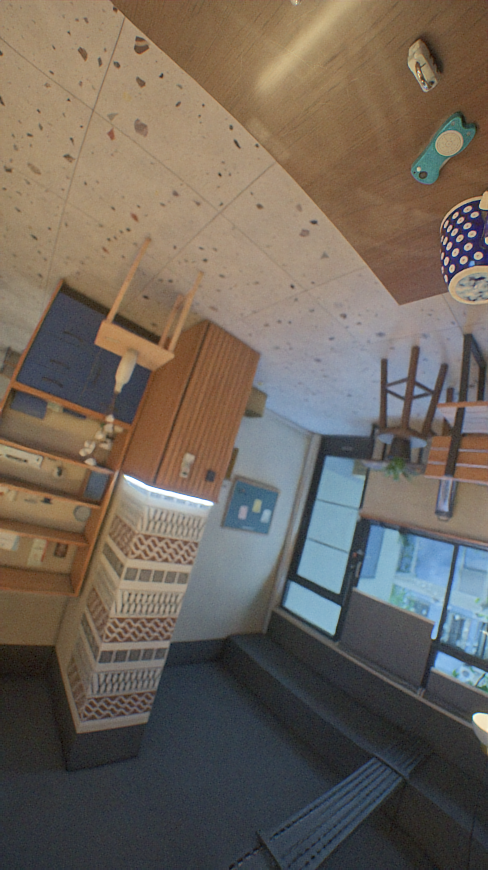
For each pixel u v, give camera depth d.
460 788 1.756
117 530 2.155
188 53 0.233
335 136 0.281
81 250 1.763
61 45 0.717
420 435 1.716
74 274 2.056
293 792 1.854
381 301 1.519
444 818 1.544
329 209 0.369
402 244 0.385
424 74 0.193
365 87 0.229
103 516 2.361
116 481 2.545
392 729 2.391
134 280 1.955
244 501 3.744
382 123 0.255
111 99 0.866
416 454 3.293
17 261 2.046
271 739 2.389
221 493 3.548
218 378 2.262
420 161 0.271
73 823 1.283
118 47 0.708
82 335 2.269
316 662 3.242
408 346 1.818
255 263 1.520
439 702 2.270
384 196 0.329
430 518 2.951
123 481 2.411
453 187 0.291
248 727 2.483
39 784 1.415
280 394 3.343
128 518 2.074
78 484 2.578
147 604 1.945
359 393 2.714
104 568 2.106
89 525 2.501
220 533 3.541
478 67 0.188
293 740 2.431
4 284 2.470
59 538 2.251
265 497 3.963
